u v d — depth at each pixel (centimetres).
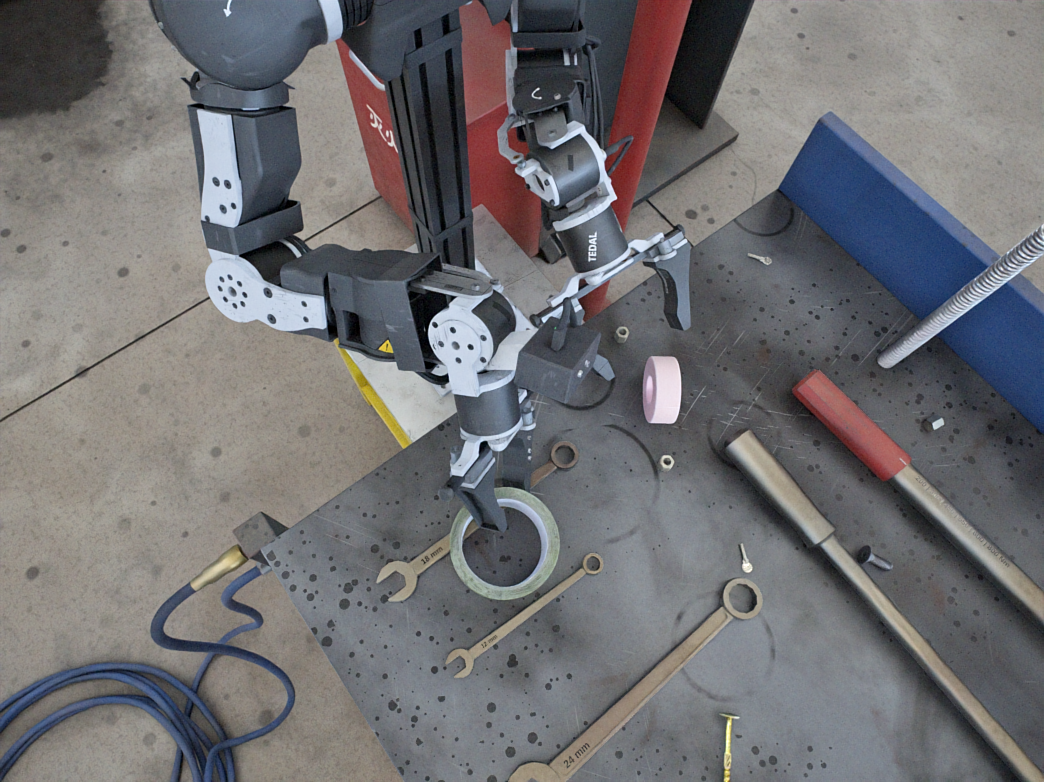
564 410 74.1
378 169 169.3
